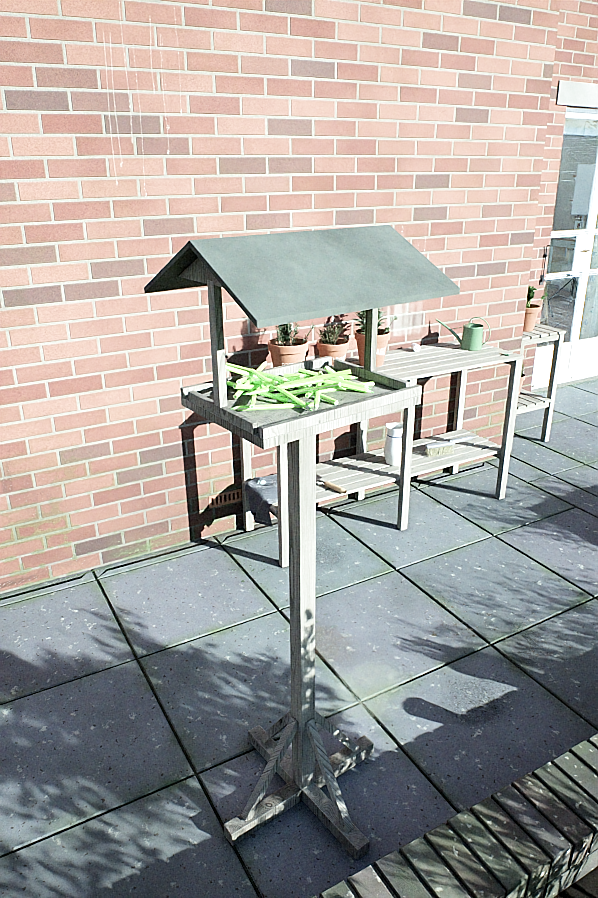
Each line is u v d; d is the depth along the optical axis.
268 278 1.184
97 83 2.398
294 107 2.788
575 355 5.614
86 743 2.126
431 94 3.084
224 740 2.140
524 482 3.859
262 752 2.068
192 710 2.259
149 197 2.627
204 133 2.646
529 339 4.012
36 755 2.081
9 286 2.488
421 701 2.290
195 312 2.887
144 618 2.722
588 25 4.382
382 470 3.352
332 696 2.317
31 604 2.810
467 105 3.201
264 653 2.524
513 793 1.739
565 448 4.311
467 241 3.487
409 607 2.778
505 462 3.577
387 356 3.357
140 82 2.467
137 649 2.546
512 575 2.987
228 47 2.576
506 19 3.142
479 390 3.909
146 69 2.461
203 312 2.905
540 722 2.195
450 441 3.523
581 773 1.796
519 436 4.506
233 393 1.492
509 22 3.156
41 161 2.397
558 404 5.098
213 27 2.524
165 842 1.808
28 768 2.034
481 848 1.597
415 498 3.681
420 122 3.107
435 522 3.434
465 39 3.072
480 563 3.079
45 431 2.743
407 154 3.132
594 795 1.731
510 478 3.909
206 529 3.300
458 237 3.448
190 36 2.495
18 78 2.272
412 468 3.371
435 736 2.147
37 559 2.917
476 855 1.588
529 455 4.213
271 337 3.112
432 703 2.281
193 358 2.956
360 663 2.468
